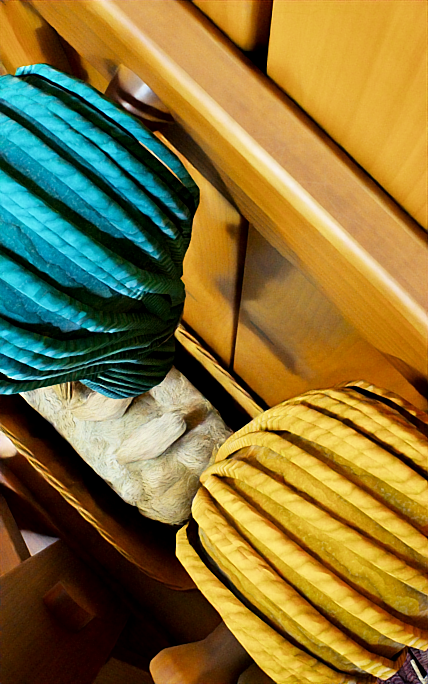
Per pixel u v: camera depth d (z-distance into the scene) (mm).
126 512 1818
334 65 236
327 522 285
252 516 292
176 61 278
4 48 712
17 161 296
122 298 329
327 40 227
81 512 1582
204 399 1679
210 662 299
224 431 1667
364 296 297
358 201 275
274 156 276
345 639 287
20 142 295
